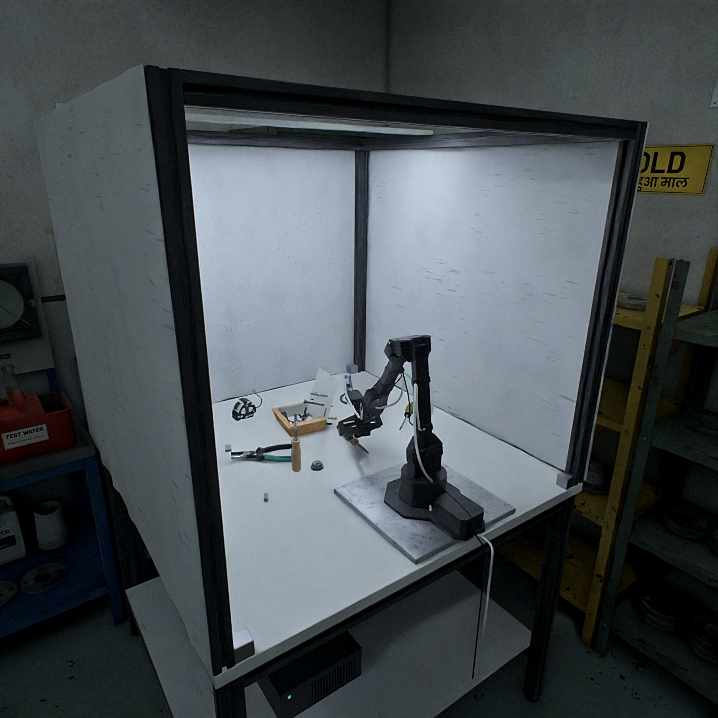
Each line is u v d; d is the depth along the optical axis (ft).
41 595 6.659
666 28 5.925
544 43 7.073
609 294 4.480
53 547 7.453
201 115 4.476
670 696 6.210
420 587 4.156
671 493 6.845
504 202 5.344
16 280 6.850
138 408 3.411
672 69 5.953
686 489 6.727
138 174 2.349
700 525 6.025
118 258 3.052
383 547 4.238
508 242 5.381
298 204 6.697
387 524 4.420
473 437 6.009
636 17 6.142
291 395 7.056
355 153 6.932
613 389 6.850
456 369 6.347
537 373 5.414
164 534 3.487
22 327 6.998
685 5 5.745
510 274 5.426
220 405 6.730
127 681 6.289
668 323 5.275
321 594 3.763
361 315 7.604
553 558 5.419
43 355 7.308
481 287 5.809
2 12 6.214
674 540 5.981
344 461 5.477
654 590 6.717
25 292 6.738
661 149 6.181
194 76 2.168
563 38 6.858
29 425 6.047
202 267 6.227
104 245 3.301
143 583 6.709
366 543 4.281
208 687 5.385
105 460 5.266
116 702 6.045
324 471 5.291
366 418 5.370
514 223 5.274
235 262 6.441
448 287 6.218
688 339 5.168
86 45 6.769
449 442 5.891
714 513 6.472
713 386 6.244
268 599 3.714
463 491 4.890
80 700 6.065
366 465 5.408
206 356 2.541
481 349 5.984
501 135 5.041
